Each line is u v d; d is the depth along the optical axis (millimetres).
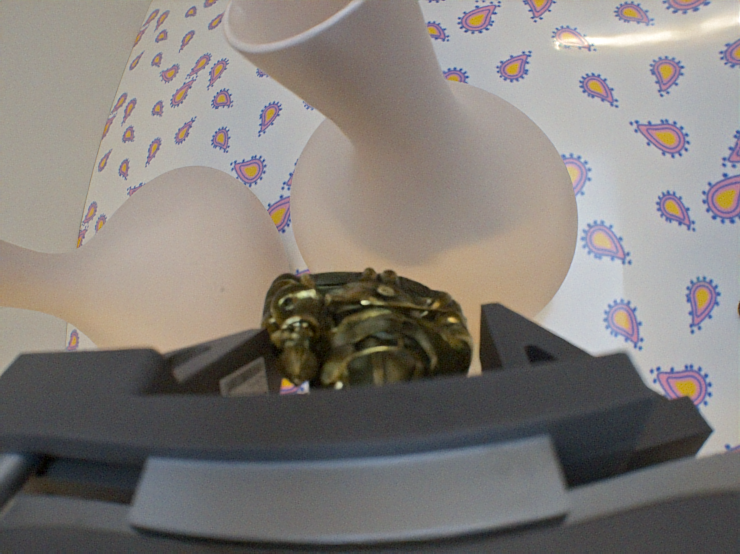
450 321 107
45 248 544
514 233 163
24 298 182
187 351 77
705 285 266
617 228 304
